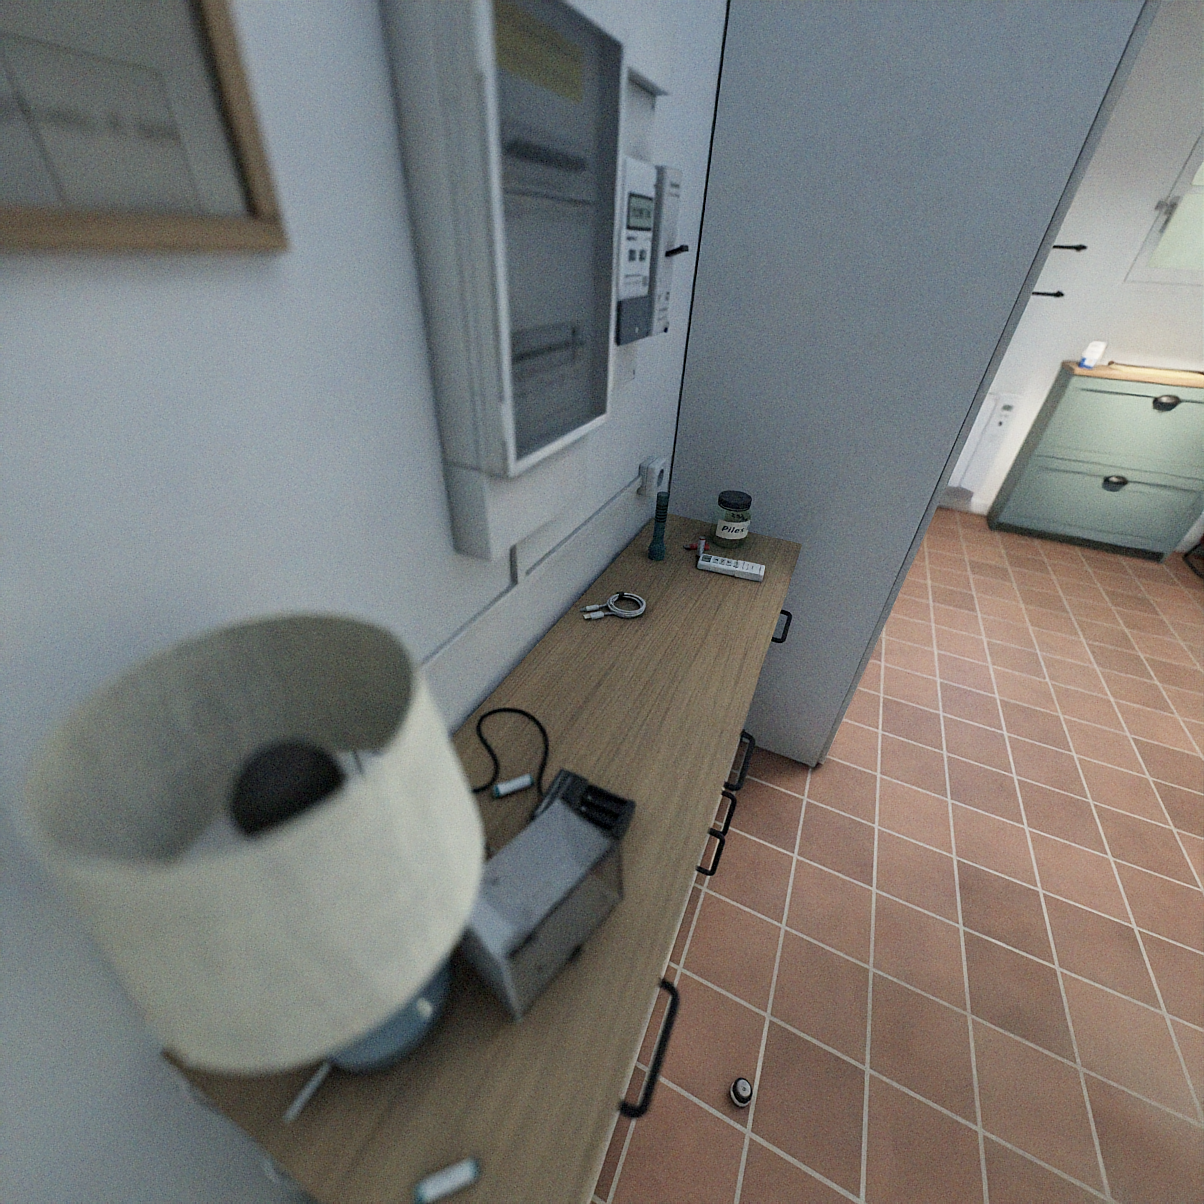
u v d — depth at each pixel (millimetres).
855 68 872
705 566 1096
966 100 837
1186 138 2307
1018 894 1363
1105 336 2725
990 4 779
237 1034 254
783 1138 974
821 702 1537
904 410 1083
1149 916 1329
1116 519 2867
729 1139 970
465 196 417
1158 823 1551
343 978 262
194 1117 507
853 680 1467
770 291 1081
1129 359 2729
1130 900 1360
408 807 266
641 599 985
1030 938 1276
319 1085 420
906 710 1896
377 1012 287
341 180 385
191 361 331
